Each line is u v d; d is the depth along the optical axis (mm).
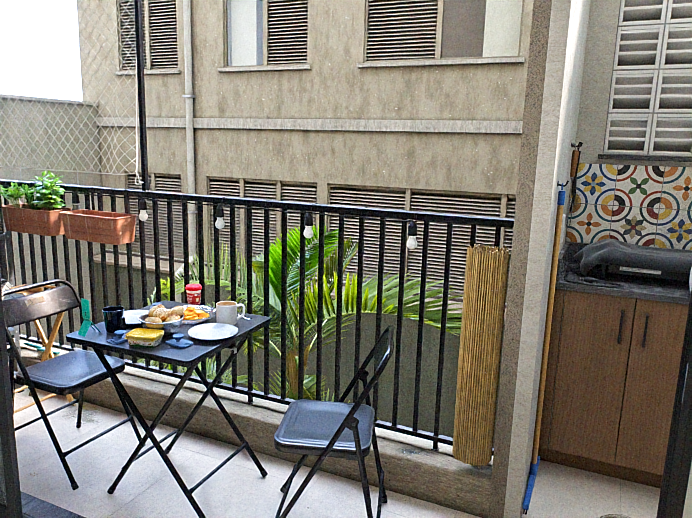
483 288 2099
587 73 2796
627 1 2699
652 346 2395
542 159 1984
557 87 1926
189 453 2721
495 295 2121
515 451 2204
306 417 2172
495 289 2094
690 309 1136
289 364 3208
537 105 1962
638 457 2493
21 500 2330
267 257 2681
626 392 2469
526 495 2273
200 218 2807
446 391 6302
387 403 6639
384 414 6681
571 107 2374
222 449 2765
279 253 3069
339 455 1962
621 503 2429
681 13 2640
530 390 2139
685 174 2685
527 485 2438
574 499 2447
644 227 2795
